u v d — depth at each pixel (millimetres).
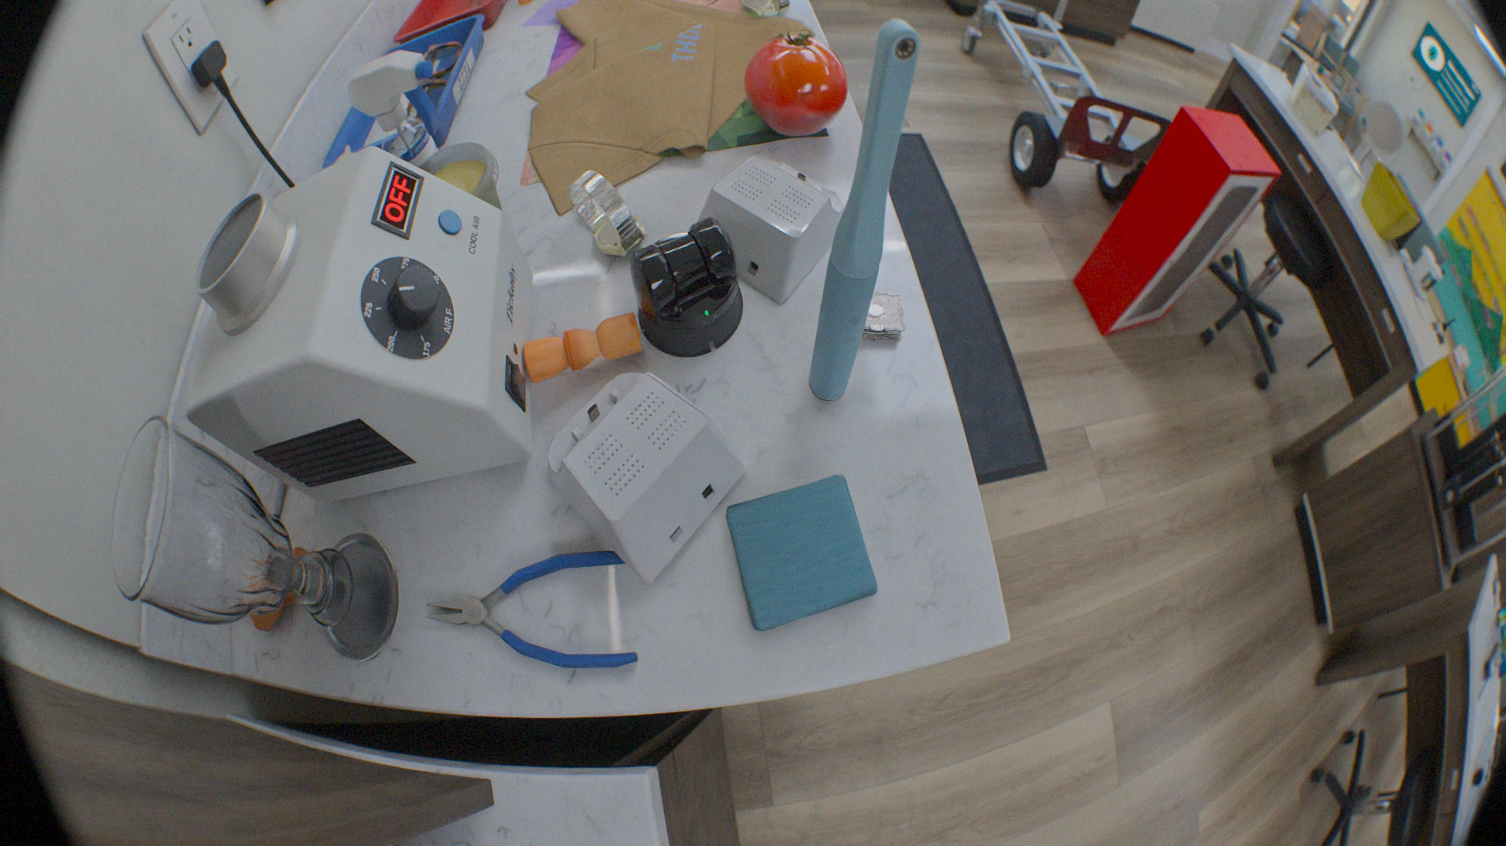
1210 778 896
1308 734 876
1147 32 2427
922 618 283
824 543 286
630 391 291
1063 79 2024
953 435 326
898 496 311
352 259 199
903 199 1609
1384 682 859
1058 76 2031
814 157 422
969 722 1029
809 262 366
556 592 285
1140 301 1289
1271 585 1103
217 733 163
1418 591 561
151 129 157
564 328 354
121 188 137
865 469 317
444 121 430
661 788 346
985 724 1026
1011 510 1225
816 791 977
